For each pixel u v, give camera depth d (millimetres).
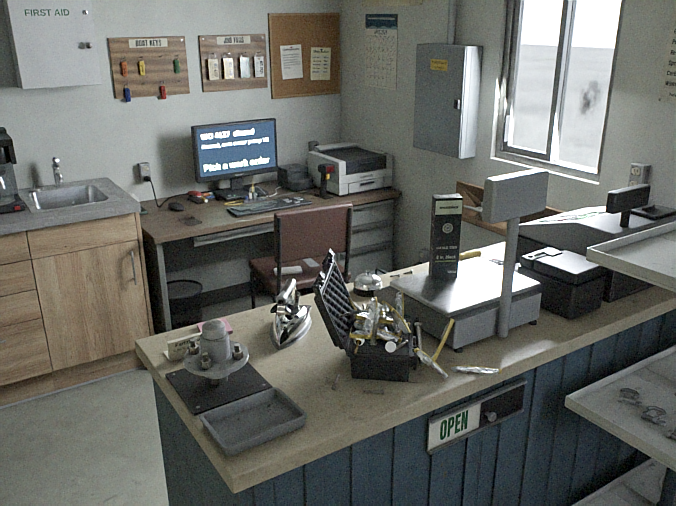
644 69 2315
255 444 1191
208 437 1221
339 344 1368
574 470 1821
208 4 3412
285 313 1543
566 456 1788
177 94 3467
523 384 1531
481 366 1437
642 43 2302
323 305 1340
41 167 3207
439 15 3145
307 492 1259
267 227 3292
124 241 2964
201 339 1343
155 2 3264
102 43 3187
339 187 3532
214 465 1194
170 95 3448
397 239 3822
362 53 3746
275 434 1212
